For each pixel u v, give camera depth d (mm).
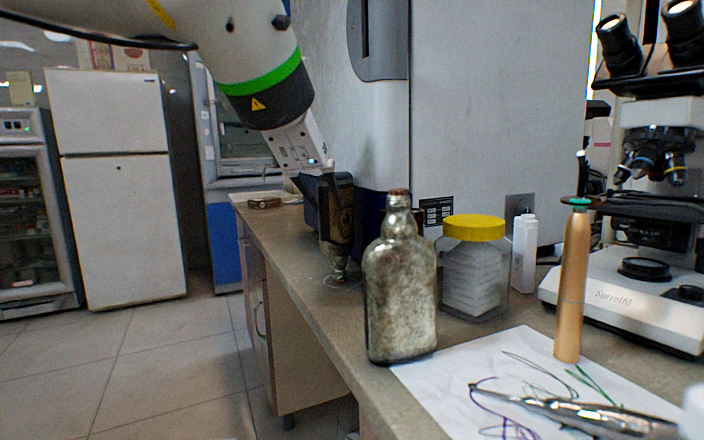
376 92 566
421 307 410
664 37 2123
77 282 2554
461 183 644
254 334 1681
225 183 2554
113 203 2380
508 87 650
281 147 499
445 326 502
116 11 371
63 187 2499
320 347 1397
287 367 1354
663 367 401
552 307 531
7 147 2219
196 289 2872
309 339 1372
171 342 2107
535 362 415
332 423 1467
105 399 1644
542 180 724
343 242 639
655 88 443
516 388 373
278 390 1355
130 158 2376
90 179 2308
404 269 395
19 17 339
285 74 396
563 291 400
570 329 401
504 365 411
